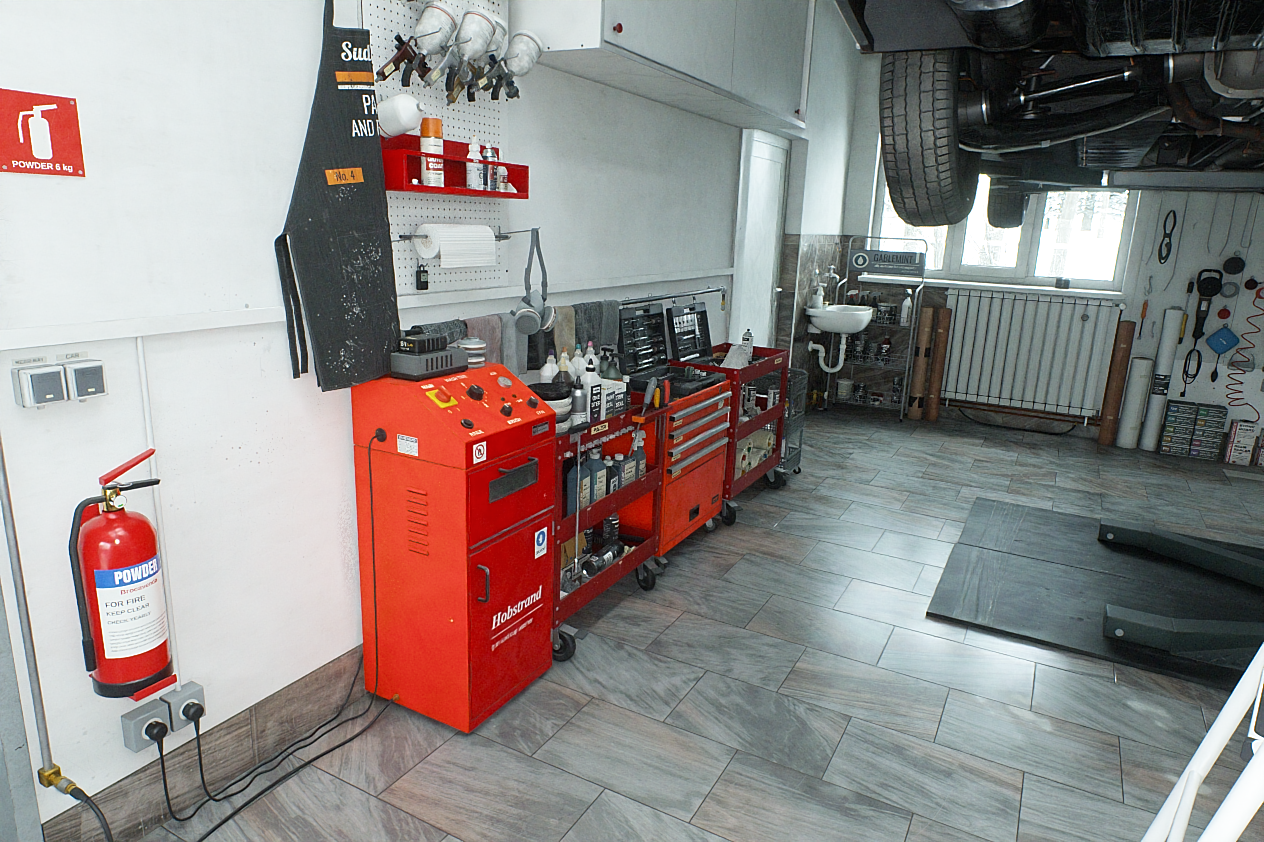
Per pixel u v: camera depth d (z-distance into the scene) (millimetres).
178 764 1991
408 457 2228
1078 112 2287
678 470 3452
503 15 2613
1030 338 6149
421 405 2162
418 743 2321
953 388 6486
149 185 1731
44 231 1569
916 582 3520
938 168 2099
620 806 2105
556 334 3032
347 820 2018
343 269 2081
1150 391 5843
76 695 1757
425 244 2355
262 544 2124
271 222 2005
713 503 3880
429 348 2262
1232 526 4378
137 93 1682
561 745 2338
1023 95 2176
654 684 2664
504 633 2408
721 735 2413
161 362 1812
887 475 5033
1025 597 3371
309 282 2041
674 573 3509
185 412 1880
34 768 1702
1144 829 2100
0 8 1455
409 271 2415
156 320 1763
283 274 2031
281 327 2076
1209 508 4659
